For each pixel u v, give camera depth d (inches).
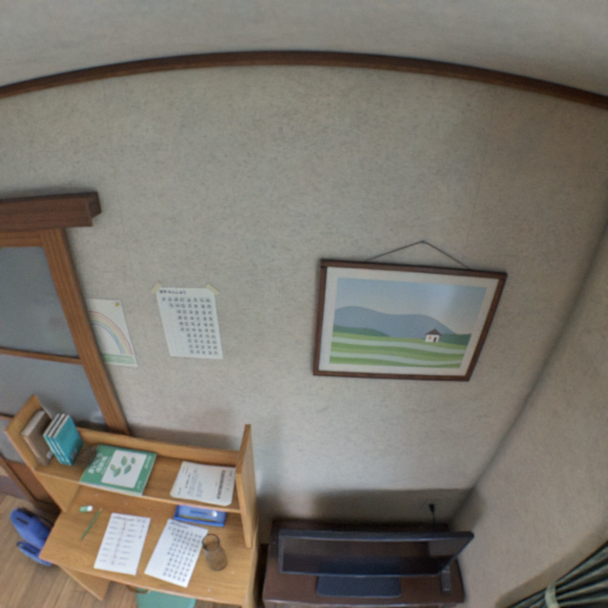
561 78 21.61
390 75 26.85
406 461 53.44
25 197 34.94
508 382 43.32
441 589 51.46
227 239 36.45
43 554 46.49
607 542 23.48
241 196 33.94
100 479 45.74
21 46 15.12
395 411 47.47
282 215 34.63
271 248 36.58
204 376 46.92
